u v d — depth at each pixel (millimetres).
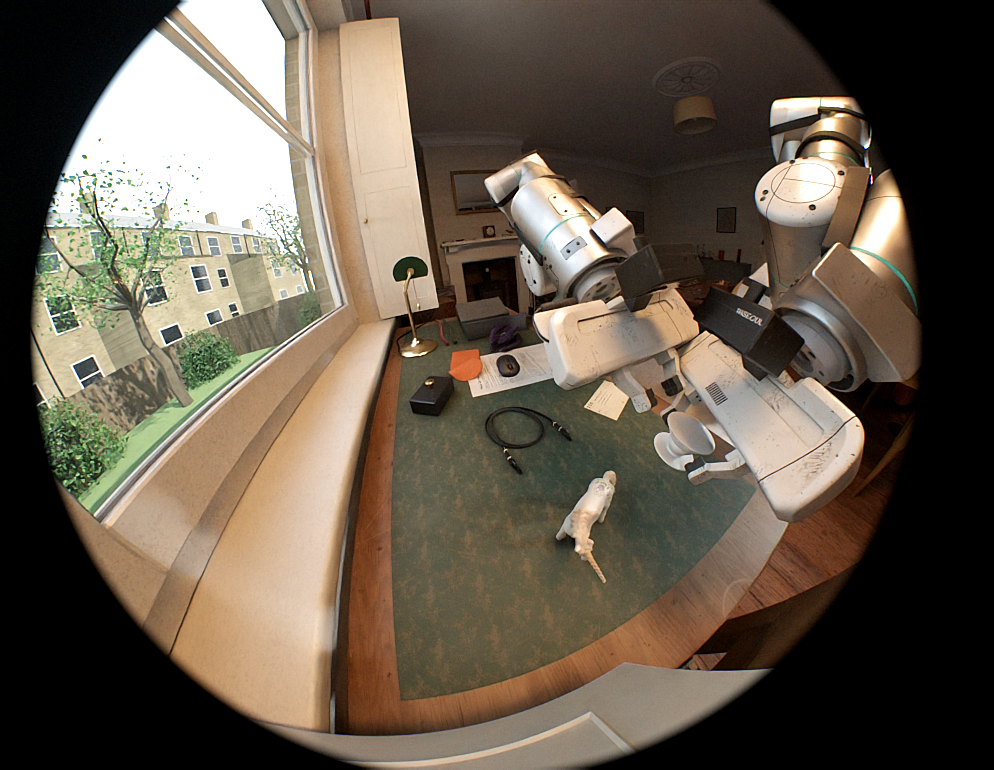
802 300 76
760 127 1047
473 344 832
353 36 513
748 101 802
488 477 321
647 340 187
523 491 289
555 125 2140
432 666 95
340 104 678
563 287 240
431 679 83
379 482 325
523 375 589
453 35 812
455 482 318
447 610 150
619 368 184
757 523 127
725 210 2403
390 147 804
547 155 2989
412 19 639
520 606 148
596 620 118
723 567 110
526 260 363
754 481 174
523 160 521
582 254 214
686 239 3344
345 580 183
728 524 147
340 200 858
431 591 170
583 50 910
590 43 830
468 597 163
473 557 208
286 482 244
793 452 59
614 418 387
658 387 642
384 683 75
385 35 552
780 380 87
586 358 178
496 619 138
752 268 2251
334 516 205
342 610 146
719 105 1048
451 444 397
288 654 60
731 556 115
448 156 2398
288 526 181
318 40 486
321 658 67
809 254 88
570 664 86
